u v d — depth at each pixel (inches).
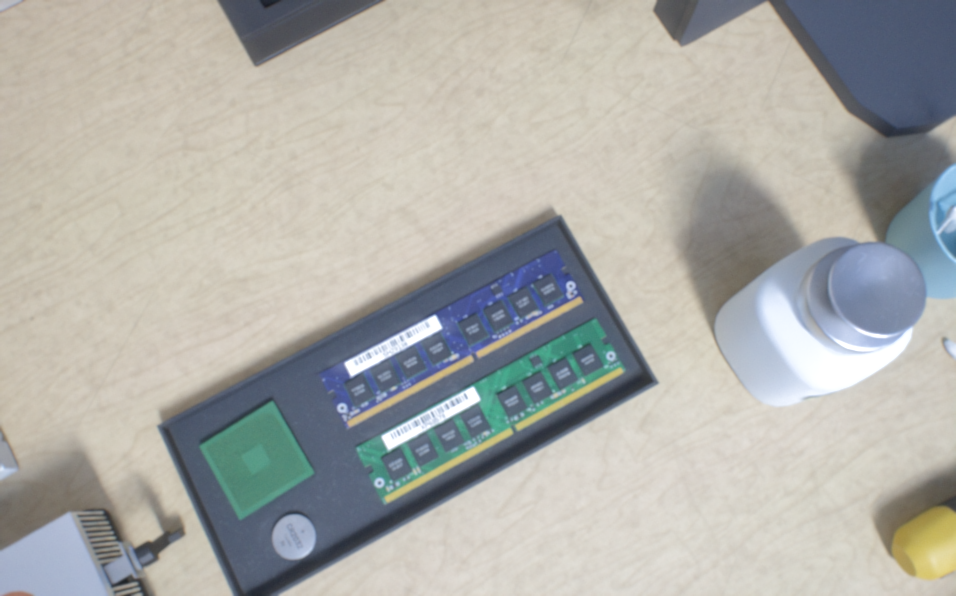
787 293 14.60
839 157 18.49
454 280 17.75
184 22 19.06
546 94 18.75
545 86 18.79
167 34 18.99
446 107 18.67
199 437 17.01
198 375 17.35
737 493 16.94
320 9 18.08
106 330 17.54
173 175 18.28
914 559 15.85
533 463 17.03
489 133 18.54
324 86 18.75
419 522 16.77
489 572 16.57
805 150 18.52
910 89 18.25
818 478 17.01
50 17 19.06
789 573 16.62
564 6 19.22
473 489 16.91
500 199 18.22
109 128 18.50
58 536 14.71
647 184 18.32
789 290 14.59
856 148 18.54
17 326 17.54
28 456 16.98
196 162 18.34
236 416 17.10
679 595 16.51
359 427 17.08
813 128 18.63
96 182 18.23
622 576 16.58
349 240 18.00
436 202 18.19
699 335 17.62
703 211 18.20
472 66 18.88
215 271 17.83
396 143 18.48
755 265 17.95
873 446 17.16
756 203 18.25
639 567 16.62
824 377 14.52
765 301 14.84
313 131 18.52
